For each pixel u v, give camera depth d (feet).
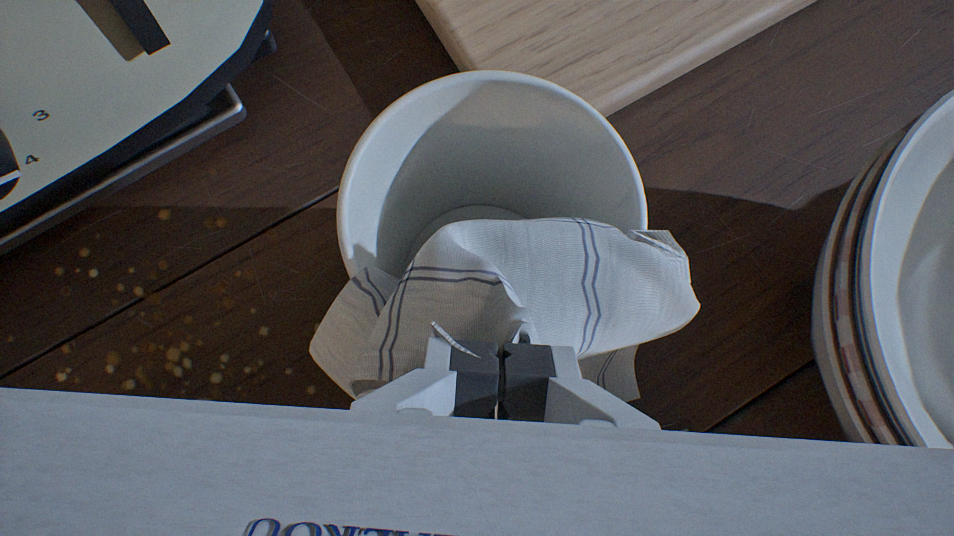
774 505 0.355
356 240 0.720
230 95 0.945
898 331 0.856
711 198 1.006
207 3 0.806
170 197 0.974
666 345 0.960
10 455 0.347
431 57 1.033
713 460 0.383
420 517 0.330
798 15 1.073
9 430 0.363
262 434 0.375
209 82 0.898
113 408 0.385
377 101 1.016
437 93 0.735
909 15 1.081
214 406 0.398
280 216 0.975
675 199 1.004
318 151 0.996
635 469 0.372
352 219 0.713
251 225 0.970
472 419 0.407
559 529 0.329
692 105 1.035
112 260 0.952
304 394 0.927
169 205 0.971
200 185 0.979
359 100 1.015
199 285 0.950
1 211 0.846
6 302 0.935
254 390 0.925
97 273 0.946
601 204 0.791
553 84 0.733
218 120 0.938
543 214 0.930
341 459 0.362
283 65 1.021
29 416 0.374
